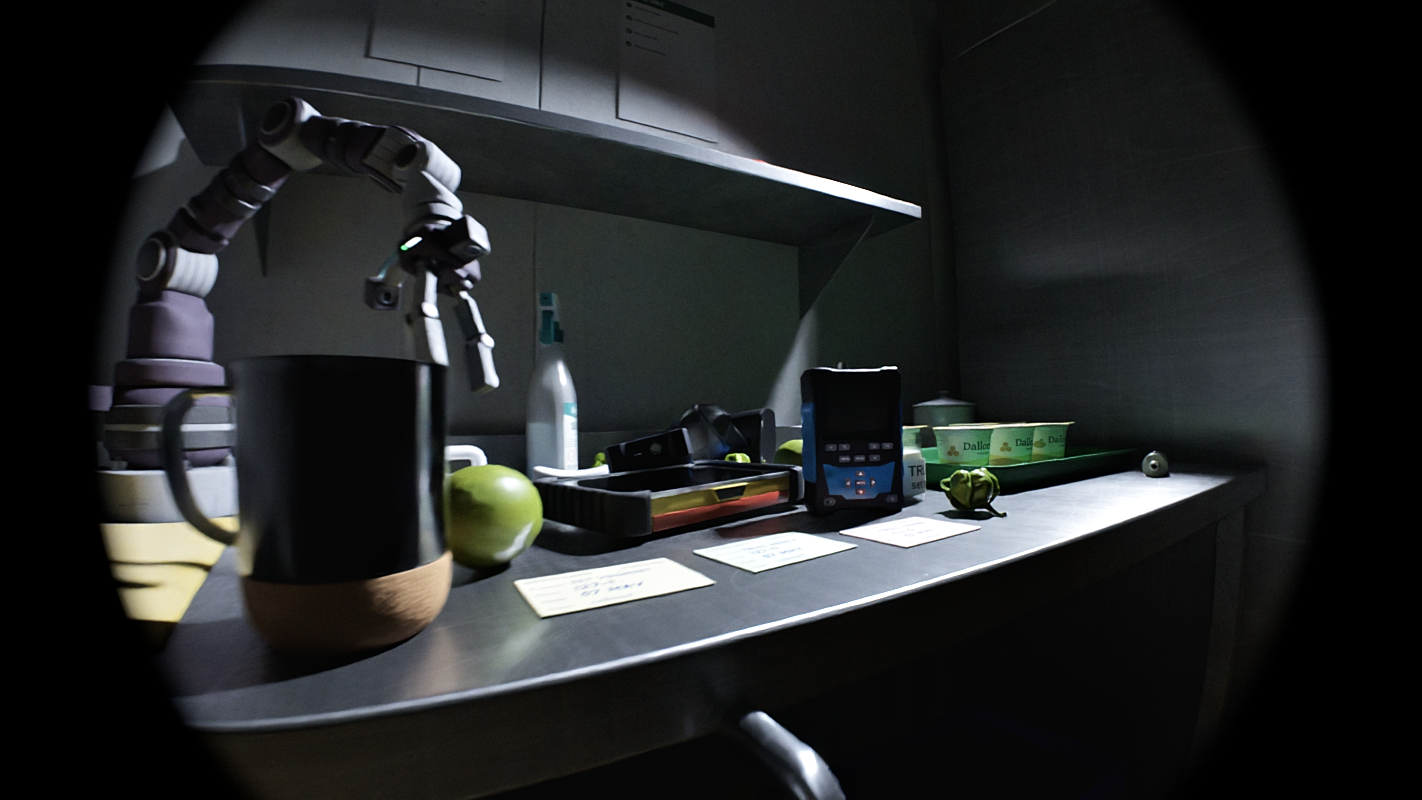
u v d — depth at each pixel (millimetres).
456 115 609
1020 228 1178
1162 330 927
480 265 842
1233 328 820
